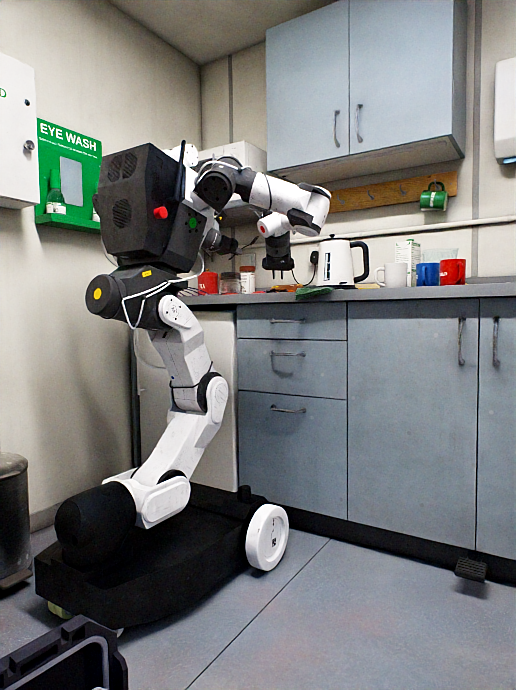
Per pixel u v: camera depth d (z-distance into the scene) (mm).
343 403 1603
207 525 1452
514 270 1814
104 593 1115
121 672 561
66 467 1901
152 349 2078
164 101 2331
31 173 1586
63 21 1846
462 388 1396
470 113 1863
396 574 1467
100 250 2021
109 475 2089
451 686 1026
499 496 1360
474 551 1461
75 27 1892
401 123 1715
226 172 1279
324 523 1737
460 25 1723
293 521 1808
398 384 1498
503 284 1291
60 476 1879
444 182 1909
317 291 1567
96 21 1978
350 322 1573
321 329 1631
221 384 1564
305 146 1926
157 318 1366
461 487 1415
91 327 1990
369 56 1763
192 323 1451
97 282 1262
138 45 2179
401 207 2029
